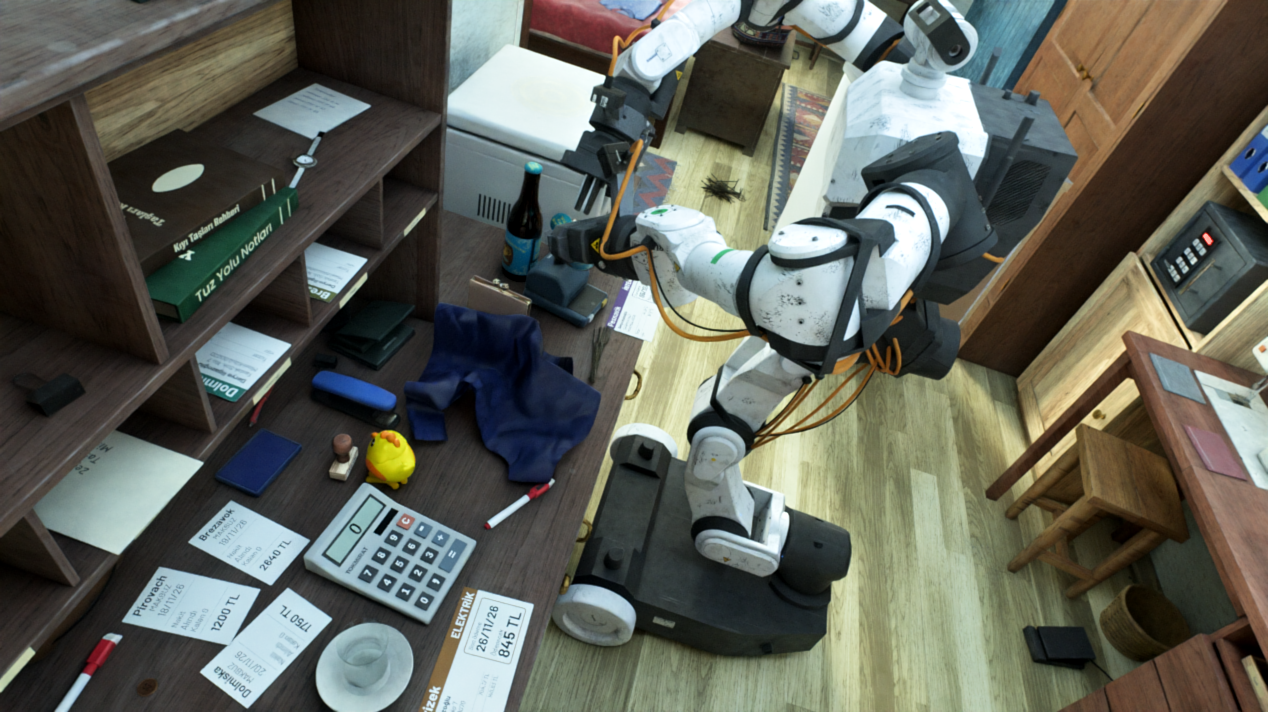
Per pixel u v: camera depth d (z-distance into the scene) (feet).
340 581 3.037
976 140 2.997
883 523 7.270
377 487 3.452
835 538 5.516
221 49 2.837
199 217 2.266
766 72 11.452
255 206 2.467
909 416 8.555
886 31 3.732
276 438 3.470
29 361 1.917
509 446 3.736
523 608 3.191
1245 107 6.935
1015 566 7.139
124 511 2.125
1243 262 6.249
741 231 10.636
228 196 2.371
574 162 3.739
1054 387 8.385
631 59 3.590
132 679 2.643
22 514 1.666
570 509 3.625
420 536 3.258
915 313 3.808
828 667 6.003
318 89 3.251
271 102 3.096
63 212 1.679
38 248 1.787
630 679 5.537
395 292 4.219
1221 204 7.186
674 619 5.489
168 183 2.344
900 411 8.581
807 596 5.726
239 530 3.135
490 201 5.322
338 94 3.261
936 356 4.005
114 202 1.654
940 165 2.658
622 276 3.139
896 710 5.875
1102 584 7.390
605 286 4.979
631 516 5.859
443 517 3.423
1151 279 7.875
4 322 1.984
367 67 3.296
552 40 11.054
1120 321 7.589
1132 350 6.176
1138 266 7.553
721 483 5.178
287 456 3.416
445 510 3.452
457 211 5.452
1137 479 6.473
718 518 5.424
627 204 3.131
